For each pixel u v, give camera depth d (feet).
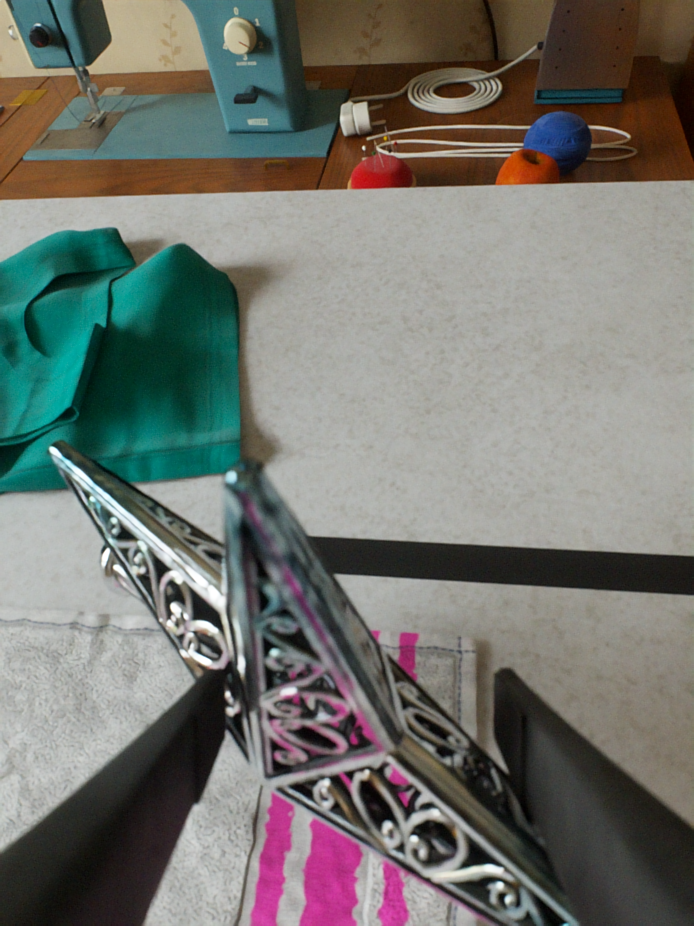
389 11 3.104
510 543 0.946
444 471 1.036
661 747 0.763
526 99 2.831
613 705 0.797
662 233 1.358
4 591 0.976
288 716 0.420
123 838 0.294
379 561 0.948
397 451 1.069
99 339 1.168
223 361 1.229
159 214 1.586
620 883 0.266
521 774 0.417
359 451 1.077
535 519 0.967
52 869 0.254
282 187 2.567
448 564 0.934
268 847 0.731
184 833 0.747
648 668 0.820
